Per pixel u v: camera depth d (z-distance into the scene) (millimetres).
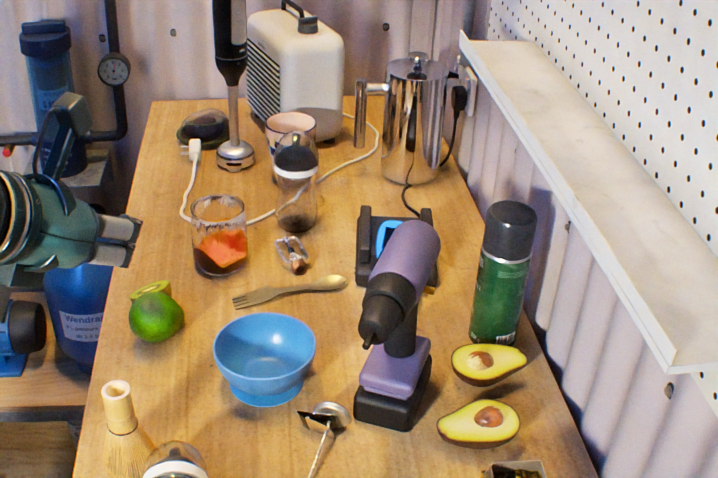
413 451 911
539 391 1000
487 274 999
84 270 1537
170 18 1629
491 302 1015
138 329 995
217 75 1711
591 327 939
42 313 1704
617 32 759
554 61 931
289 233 1279
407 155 1378
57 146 508
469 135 1462
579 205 636
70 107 496
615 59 768
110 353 1025
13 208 457
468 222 1328
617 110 771
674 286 569
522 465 843
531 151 744
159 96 1707
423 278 843
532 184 1105
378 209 1350
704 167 617
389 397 924
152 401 958
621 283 564
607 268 587
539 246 1132
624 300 560
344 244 1259
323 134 1505
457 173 1467
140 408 947
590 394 928
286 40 1395
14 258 477
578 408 1001
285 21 1469
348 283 1175
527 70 912
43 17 1571
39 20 1578
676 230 634
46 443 1950
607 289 900
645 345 785
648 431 810
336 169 1451
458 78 1372
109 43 1558
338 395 983
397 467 890
